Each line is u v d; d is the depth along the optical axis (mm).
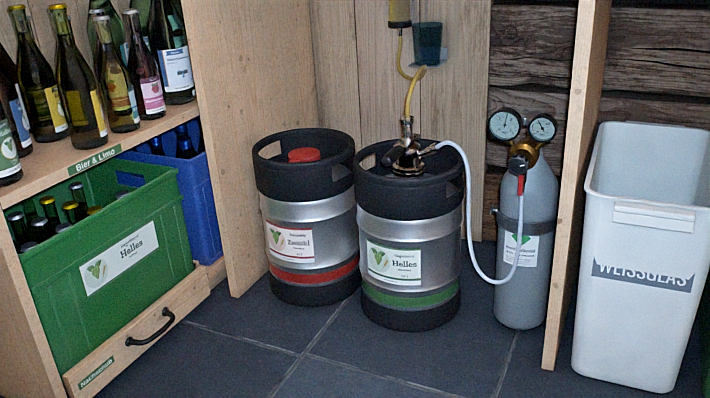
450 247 1253
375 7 1495
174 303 1326
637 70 1298
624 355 1090
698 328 1259
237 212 1405
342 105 1655
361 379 1184
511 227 1184
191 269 1405
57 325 1076
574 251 1232
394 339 1289
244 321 1375
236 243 1419
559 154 1452
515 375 1168
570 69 1361
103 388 1196
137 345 1205
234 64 1315
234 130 1350
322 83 1654
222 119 1305
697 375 1135
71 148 1118
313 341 1302
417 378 1177
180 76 1318
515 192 1155
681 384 1117
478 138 1520
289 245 1348
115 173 1408
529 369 1181
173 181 1307
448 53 1463
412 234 1202
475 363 1206
